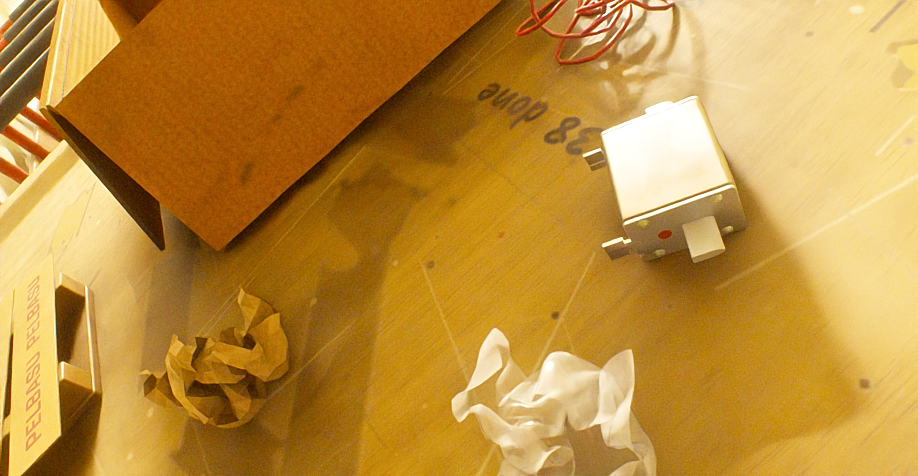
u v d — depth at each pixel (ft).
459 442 0.856
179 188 1.270
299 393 1.053
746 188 0.836
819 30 0.906
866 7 0.884
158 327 1.378
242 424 1.042
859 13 0.885
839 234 0.738
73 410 1.333
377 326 1.044
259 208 1.326
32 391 1.307
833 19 0.903
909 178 0.727
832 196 0.767
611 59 1.097
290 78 1.247
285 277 1.235
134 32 1.143
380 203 1.206
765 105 0.888
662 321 0.801
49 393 1.264
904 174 0.732
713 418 0.706
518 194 1.041
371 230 1.178
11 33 3.388
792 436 0.652
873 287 0.686
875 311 0.672
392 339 1.013
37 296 1.548
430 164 1.192
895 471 0.586
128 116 1.193
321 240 1.238
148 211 1.479
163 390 1.048
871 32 0.858
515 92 1.177
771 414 0.675
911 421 0.601
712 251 0.754
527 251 0.970
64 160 2.341
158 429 1.194
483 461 0.823
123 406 1.293
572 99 1.093
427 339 0.978
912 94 0.779
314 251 1.231
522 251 0.975
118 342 1.435
